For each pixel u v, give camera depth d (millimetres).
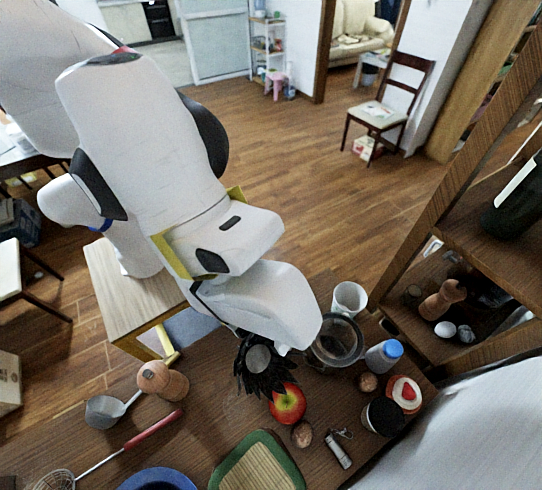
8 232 1742
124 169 173
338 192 2260
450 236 445
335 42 4010
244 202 244
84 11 2771
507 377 409
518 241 436
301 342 216
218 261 184
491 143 327
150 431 488
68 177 551
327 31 2791
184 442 493
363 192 2258
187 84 4005
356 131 2954
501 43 1742
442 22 1798
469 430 346
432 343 657
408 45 2075
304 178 2390
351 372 573
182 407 532
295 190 2281
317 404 534
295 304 211
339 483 451
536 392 310
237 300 218
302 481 447
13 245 1343
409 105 2204
